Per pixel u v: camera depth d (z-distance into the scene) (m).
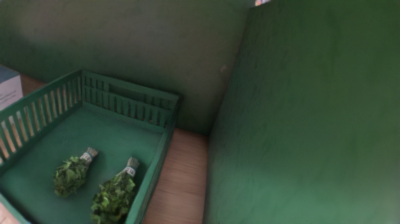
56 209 0.254
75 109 0.587
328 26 0.105
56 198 0.278
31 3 0.575
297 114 0.146
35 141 0.387
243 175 0.234
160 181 0.427
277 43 0.230
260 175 0.183
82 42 0.609
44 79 0.732
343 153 0.069
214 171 0.410
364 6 0.051
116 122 0.599
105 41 0.590
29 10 0.592
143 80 0.622
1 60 0.785
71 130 0.496
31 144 0.370
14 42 0.692
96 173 0.384
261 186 0.170
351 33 0.073
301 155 0.119
